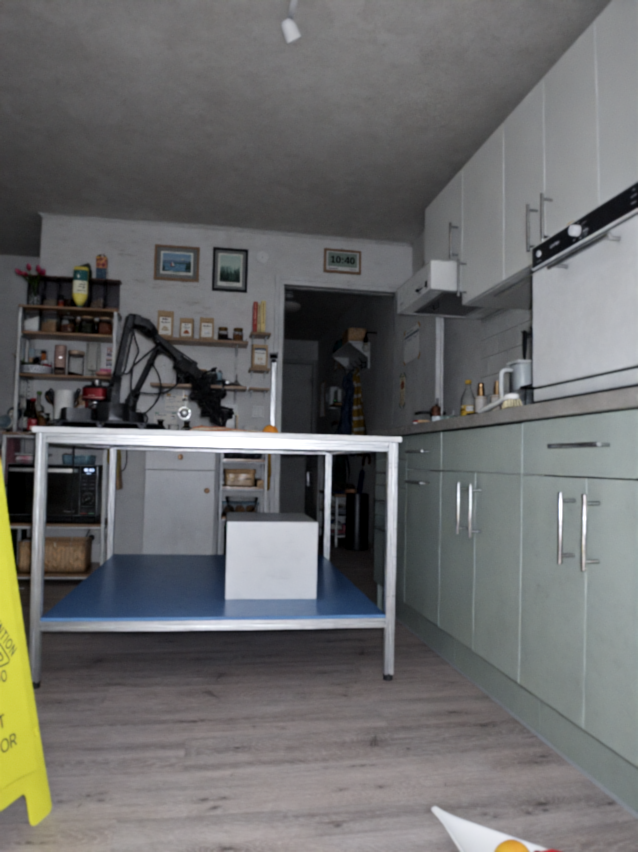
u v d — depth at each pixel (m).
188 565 3.020
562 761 1.540
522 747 1.619
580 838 1.209
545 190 2.081
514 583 1.722
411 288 3.006
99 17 2.198
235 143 3.113
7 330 4.899
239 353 4.251
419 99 2.690
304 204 3.855
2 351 4.886
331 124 2.916
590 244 1.346
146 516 3.729
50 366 3.888
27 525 3.567
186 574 2.783
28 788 1.212
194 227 4.225
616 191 1.706
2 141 3.102
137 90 2.659
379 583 3.037
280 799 1.347
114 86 2.629
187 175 3.481
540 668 1.570
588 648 1.376
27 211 4.018
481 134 2.967
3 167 3.391
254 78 2.565
